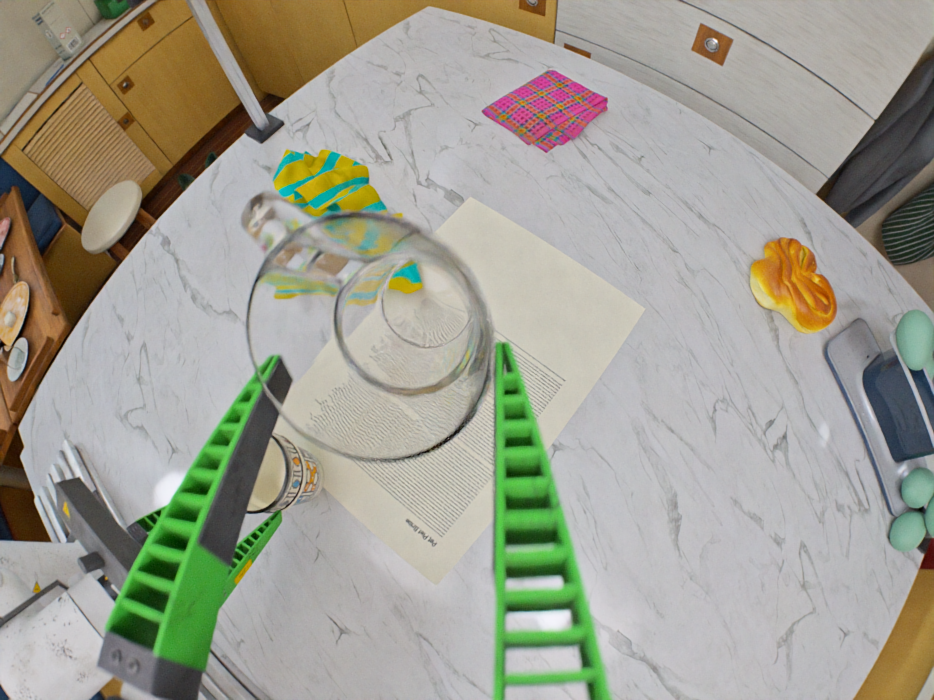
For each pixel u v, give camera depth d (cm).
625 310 51.8
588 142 61.0
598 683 6.5
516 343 51.3
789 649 35.9
